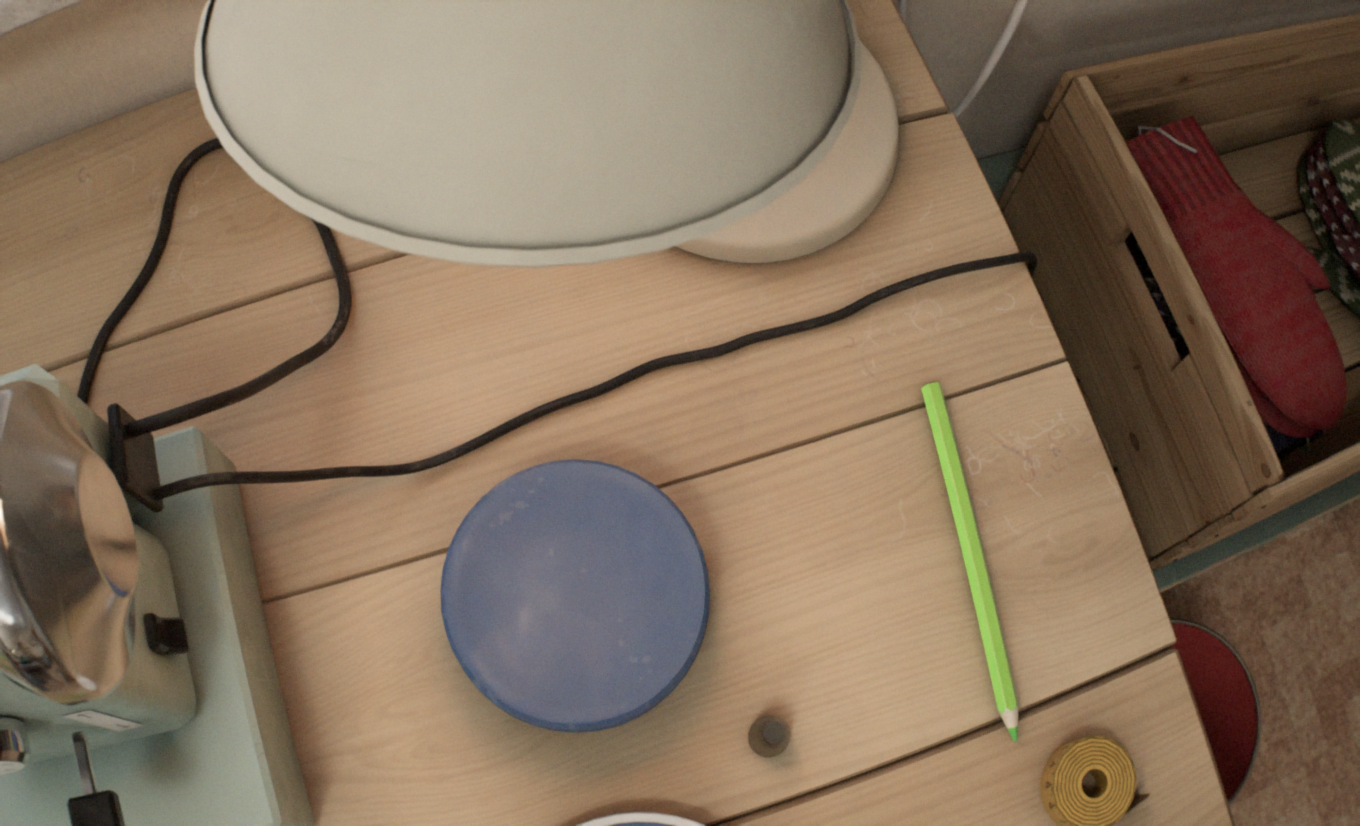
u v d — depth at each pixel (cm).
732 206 21.1
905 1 69.2
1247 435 69.5
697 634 47.3
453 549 48.3
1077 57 94.1
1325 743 121.0
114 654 29.0
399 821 48.6
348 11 18.1
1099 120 77.2
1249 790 119.2
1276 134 101.5
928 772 49.9
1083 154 80.6
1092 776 49.8
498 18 17.8
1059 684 51.4
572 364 56.5
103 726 38.4
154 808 42.4
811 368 56.8
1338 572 128.8
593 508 49.2
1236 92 89.6
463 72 18.3
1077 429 56.0
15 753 32.8
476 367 56.4
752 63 20.1
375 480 54.2
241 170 60.2
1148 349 79.6
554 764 49.8
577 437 55.2
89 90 60.3
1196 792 49.5
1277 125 99.4
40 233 58.7
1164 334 78.6
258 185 59.9
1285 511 90.0
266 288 57.7
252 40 19.8
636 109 19.1
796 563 53.3
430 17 17.8
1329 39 85.1
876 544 53.7
